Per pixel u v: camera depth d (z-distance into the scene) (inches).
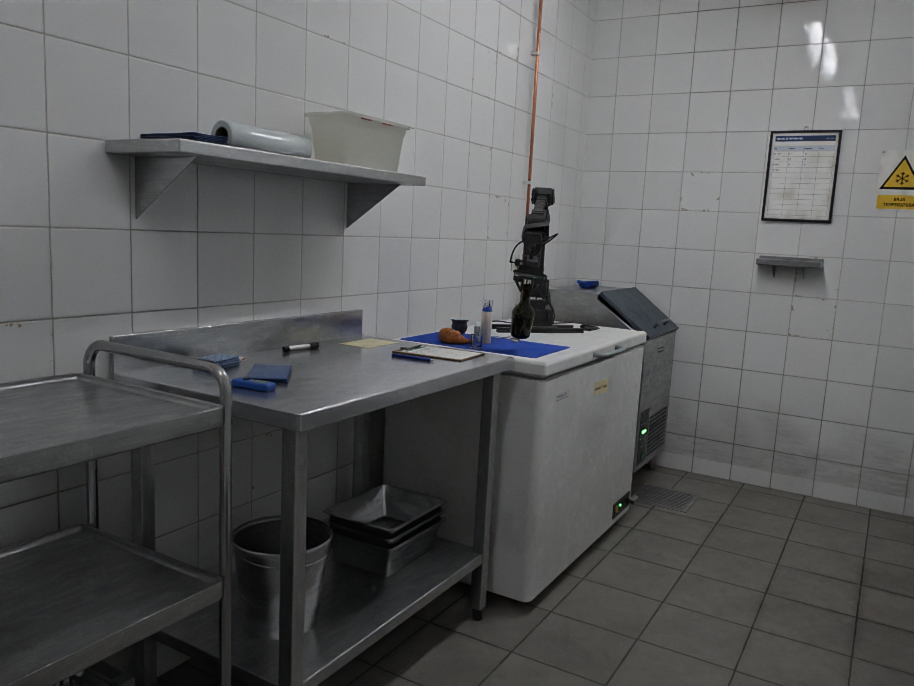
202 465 83.59
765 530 133.12
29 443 47.68
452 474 102.37
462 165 123.83
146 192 71.24
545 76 146.68
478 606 96.59
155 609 55.72
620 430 124.37
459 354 91.42
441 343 103.98
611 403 118.47
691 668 88.87
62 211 66.19
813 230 146.96
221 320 83.42
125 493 75.36
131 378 70.35
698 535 129.28
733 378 157.57
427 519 92.61
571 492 107.54
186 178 77.09
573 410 104.18
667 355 157.37
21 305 64.09
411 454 105.50
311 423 61.24
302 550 64.37
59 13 63.83
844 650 94.59
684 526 133.03
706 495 149.93
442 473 103.18
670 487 153.65
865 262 143.02
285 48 86.72
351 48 96.60
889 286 141.44
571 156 162.53
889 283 141.38
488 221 133.86
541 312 121.12
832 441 149.23
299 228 92.37
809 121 145.29
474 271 131.67
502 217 138.30
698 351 160.64
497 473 98.76
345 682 82.67
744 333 155.51
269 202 87.51
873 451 145.74
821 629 99.52
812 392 150.14
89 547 65.38
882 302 142.30
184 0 74.30
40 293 65.39
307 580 73.30
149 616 53.87
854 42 140.10
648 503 143.34
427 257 118.09
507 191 138.75
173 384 68.12
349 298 102.49
